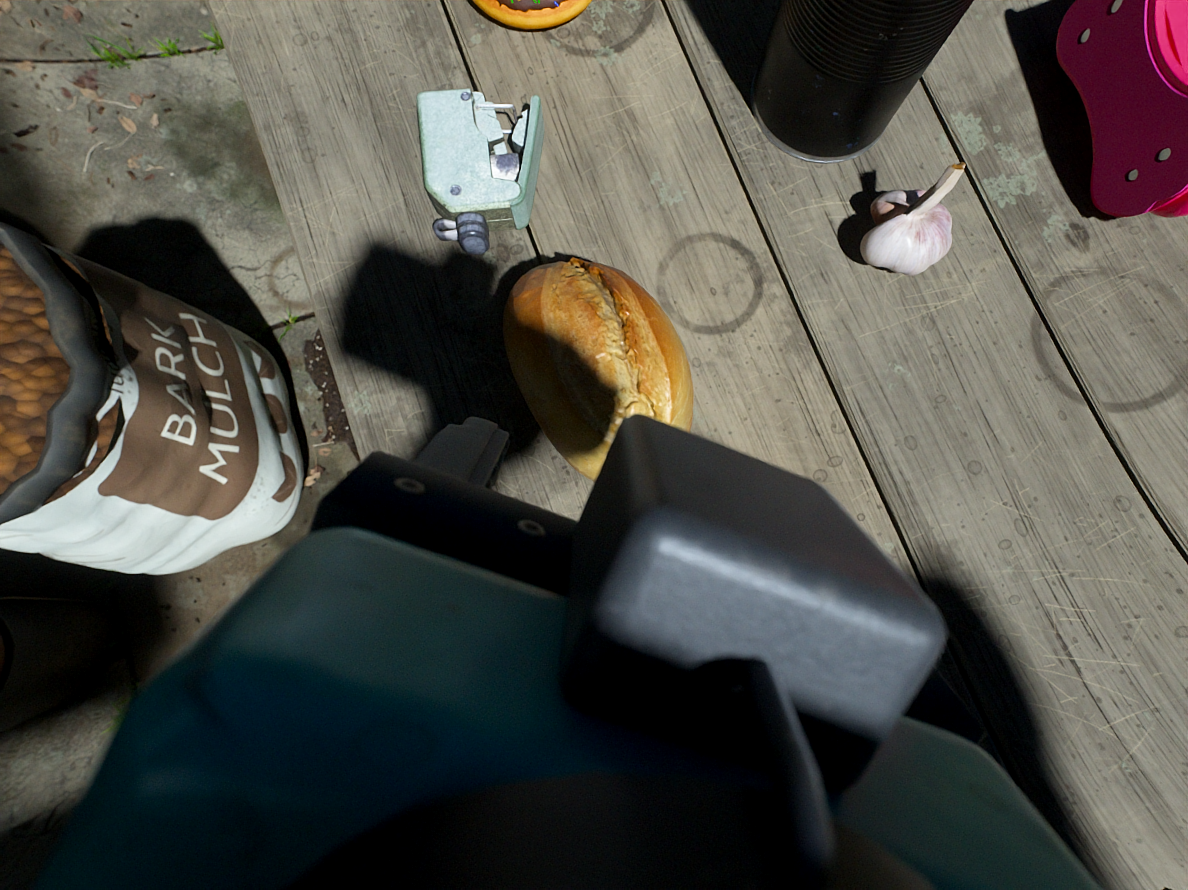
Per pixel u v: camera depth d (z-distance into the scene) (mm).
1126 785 371
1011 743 372
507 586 72
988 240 432
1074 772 371
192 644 52
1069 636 385
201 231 1243
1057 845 71
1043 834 71
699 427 402
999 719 374
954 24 347
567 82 445
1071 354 419
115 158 1264
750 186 436
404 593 64
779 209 432
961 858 61
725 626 55
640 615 55
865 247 404
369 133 433
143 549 880
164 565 991
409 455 393
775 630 55
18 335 731
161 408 800
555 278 349
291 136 431
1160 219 437
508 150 434
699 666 56
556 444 348
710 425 402
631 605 54
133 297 844
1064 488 402
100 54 1290
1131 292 427
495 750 51
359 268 415
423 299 412
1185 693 381
